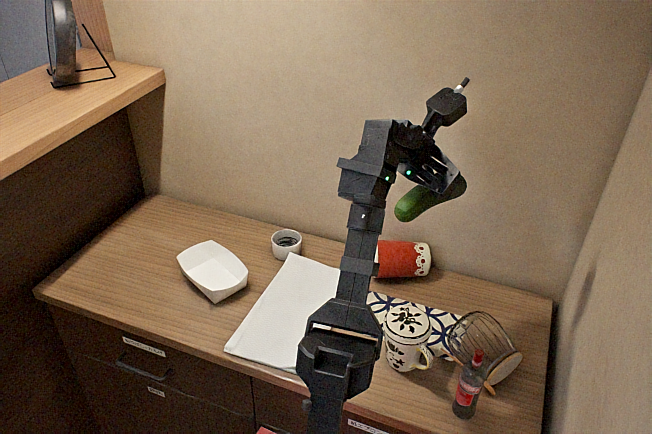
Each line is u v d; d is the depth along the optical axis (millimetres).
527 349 1059
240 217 1400
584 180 1017
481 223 1155
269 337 1067
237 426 1190
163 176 1452
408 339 940
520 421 931
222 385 1117
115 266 1240
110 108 1116
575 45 896
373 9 990
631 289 665
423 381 995
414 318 972
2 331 1167
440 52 987
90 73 1218
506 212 1118
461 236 1193
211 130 1298
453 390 980
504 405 956
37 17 1389
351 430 1027
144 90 1202
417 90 1045
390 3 973
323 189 1268
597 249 932
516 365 985
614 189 917
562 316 1116
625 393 588
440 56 991
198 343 1060
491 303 1160
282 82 1149
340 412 666
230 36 1136
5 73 1553
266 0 1060
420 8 958
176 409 1256
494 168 1073
